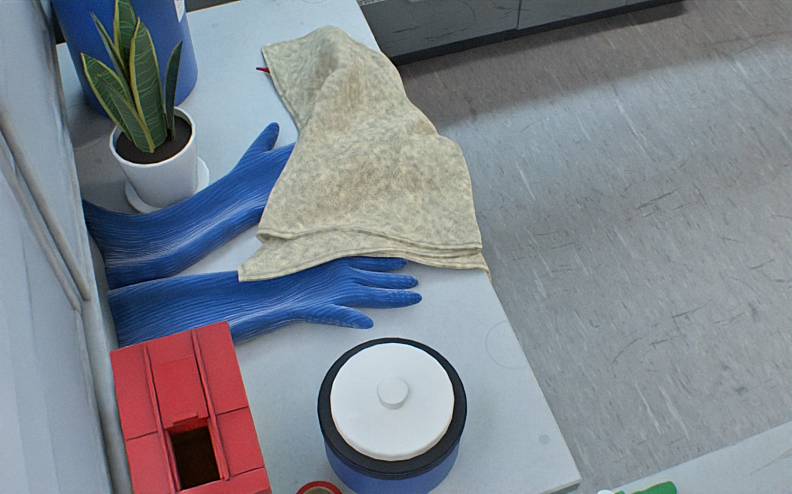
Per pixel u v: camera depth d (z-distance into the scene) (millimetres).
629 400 2035
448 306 1123
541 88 2580
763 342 2119
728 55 2668
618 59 2651
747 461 1008
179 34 1235
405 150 1205
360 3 2302
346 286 1109
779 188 2382
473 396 1055
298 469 1003
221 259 1160
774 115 2532
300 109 1294
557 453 1015
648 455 1960
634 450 1967
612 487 1919
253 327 1076
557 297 2188
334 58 1259
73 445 728
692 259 2252
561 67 2629
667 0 2778
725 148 2460
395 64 2615
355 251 1121
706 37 2711
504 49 2669
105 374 897
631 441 1979
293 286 1125
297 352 1086
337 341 1095
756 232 2300
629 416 2013
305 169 1175
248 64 1359
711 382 2060
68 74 1348
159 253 1144
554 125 2501
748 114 2533
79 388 828
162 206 1187
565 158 2434
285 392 1056
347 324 1088
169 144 1144
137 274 1117
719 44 2694
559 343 2118
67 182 1008
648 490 968
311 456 1012
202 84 1335
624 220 2319
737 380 2062
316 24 1409
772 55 2672
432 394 941
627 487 992
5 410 552
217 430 816
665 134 2486
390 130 1220
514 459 1011
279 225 1153
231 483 793
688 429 1994
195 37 1392
